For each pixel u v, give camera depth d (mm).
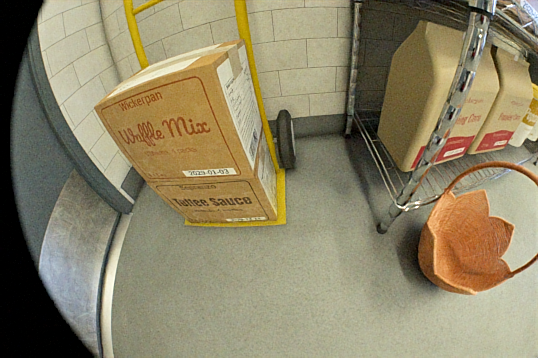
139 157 249
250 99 337
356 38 480
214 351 184
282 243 431
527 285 178
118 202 382
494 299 212
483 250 285
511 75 273
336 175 606
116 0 215
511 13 123
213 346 194
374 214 490
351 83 587
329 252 413
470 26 119
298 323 275
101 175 319
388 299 306
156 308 222
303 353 215
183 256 368
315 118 706
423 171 258
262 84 583
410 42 286
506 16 93
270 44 496
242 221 459
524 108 313
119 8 243
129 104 176
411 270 354
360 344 227
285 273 370
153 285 272
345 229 460
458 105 174
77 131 219
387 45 538
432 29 236
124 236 356
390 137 427
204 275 340
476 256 293
